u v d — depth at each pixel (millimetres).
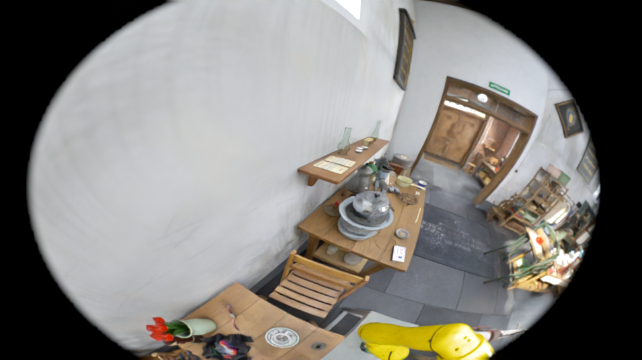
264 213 571
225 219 414
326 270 691
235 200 415
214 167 309
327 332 383
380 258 693
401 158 2351
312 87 393
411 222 922
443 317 657
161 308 236
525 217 1305
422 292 1008
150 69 83
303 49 257
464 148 3957
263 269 870
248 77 231
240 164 367
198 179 288
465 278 1037
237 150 336
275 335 341
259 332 355
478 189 2960
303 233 1128
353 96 624
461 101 1442
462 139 3824
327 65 365
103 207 121
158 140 178
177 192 257
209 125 244
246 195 443
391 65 790
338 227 814
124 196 158
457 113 3379
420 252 1477
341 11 164
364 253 718
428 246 1547
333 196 1125
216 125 256
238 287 567
